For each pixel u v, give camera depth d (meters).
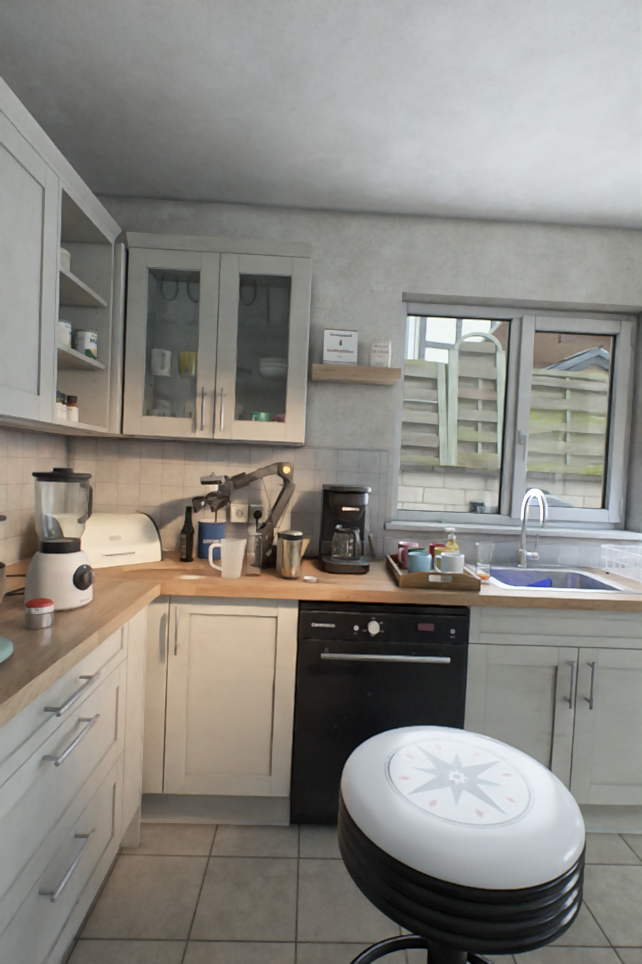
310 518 2.315
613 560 2.131
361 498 1.974
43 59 1.487
